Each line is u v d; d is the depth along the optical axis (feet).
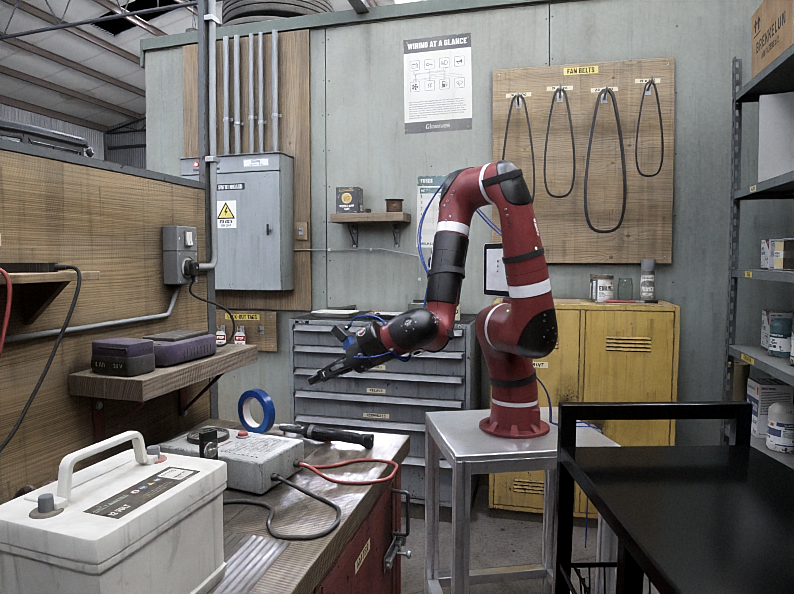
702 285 8.560
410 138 9.620
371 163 9.833
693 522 1.992
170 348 3.829
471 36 9.232
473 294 9.514
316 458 4.176
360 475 3.845
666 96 8.427
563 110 8.842
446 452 5.068
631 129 8.594
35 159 3.349
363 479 3.774
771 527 1.932
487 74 9.207
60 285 3.208
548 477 6.161
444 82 9.397
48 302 3.271
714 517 2.026
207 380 5.212
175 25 37.303
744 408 2.815
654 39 8.499
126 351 3.501
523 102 8.761
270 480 3.539
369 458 4.102
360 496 3.500
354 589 3.580
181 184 4.770
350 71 9.822
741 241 8.371
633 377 7.777
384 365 8.388
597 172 8.771
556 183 8.947
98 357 3.584
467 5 9.150
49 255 3.471
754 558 1.731
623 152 8.411
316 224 10.181
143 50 10.877
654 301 7.940
